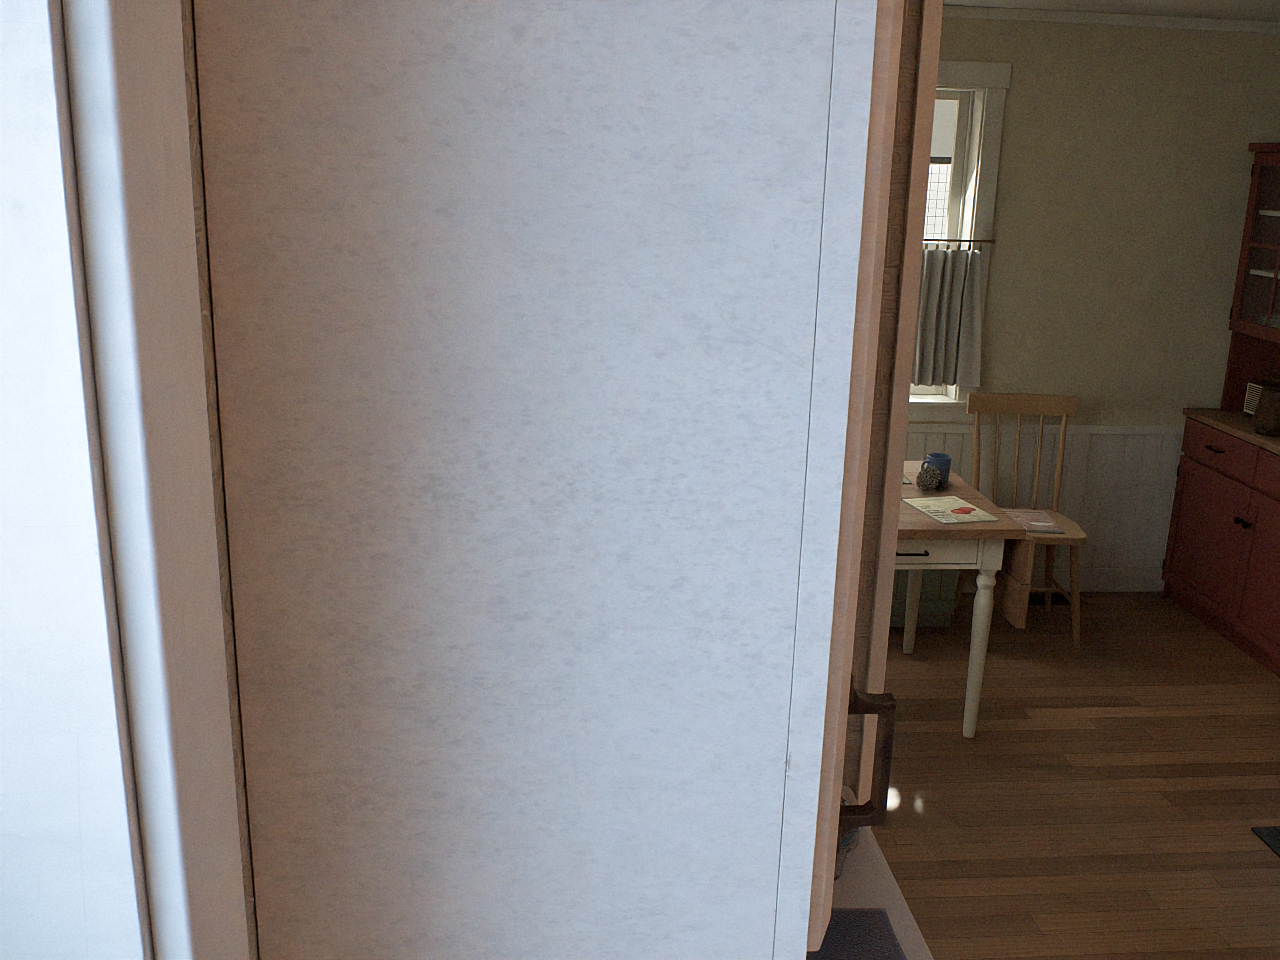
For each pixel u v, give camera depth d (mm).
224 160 532
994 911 3033
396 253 549
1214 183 4881
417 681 607
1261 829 3411
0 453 400
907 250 1609
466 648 605
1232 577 4718
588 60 533
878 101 566
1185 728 4049
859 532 634
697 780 635
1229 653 4687
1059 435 5127
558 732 621
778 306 570
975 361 4918
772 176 553
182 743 453
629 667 615
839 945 1454
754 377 578
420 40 525
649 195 551
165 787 447
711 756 632
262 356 557
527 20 526
